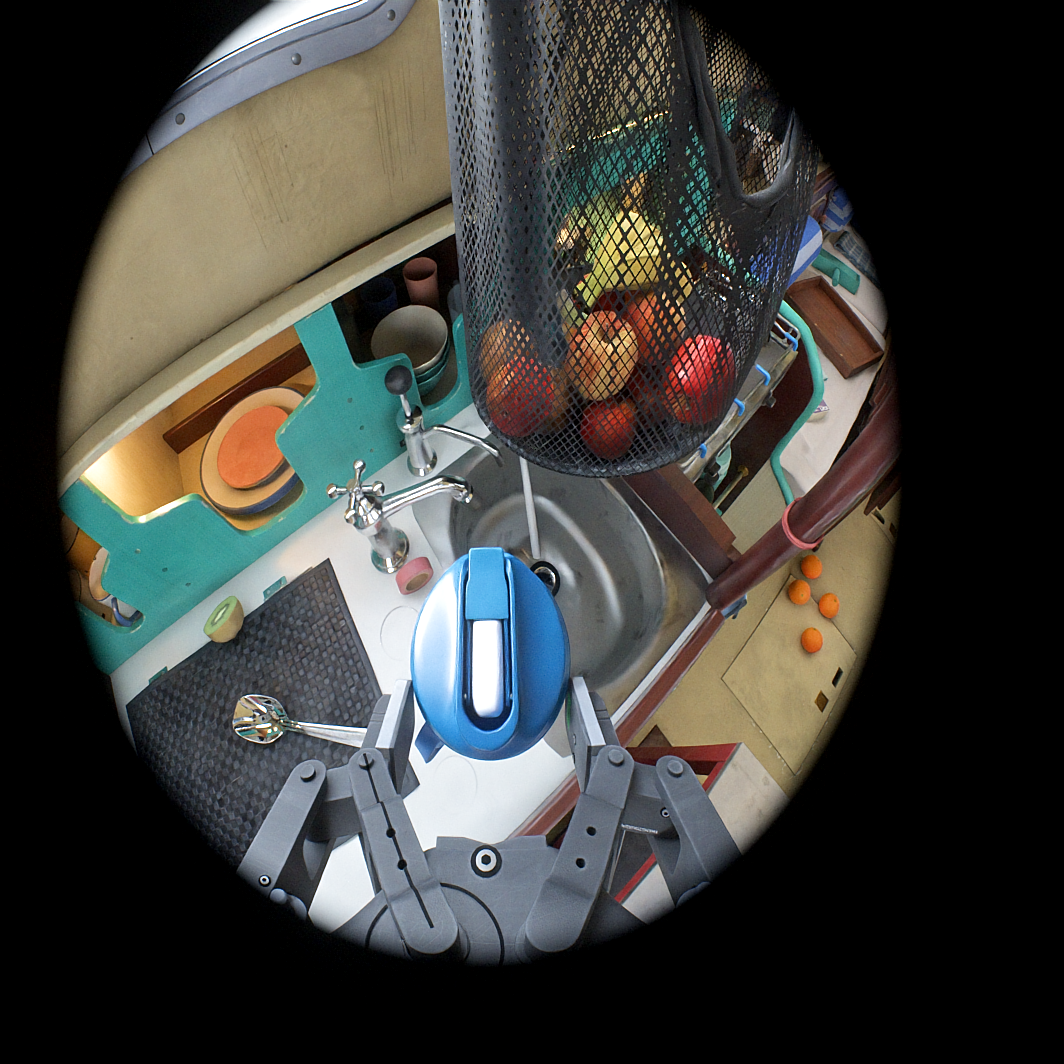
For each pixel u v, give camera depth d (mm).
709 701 1162
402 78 336
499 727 139
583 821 91
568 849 84
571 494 695
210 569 518
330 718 456
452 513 595
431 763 430
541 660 147
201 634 517
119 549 400
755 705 1134
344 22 271
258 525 576
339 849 386
